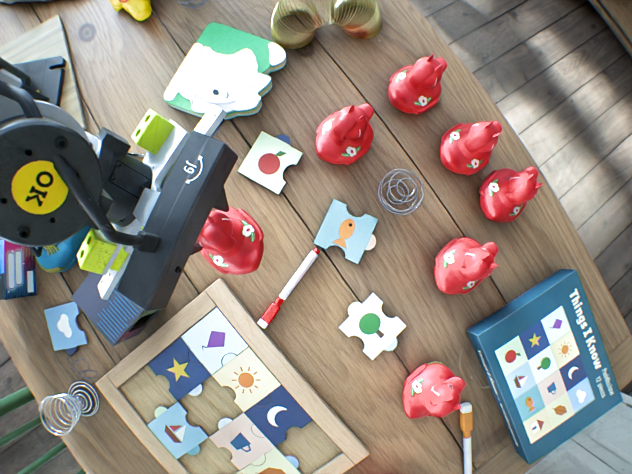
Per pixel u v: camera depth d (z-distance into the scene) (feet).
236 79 1.534
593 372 1.428
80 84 1.623
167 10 1.637
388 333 1.555
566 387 1.426
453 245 1.490
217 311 1.543
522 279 1.585
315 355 1.574
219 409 1.547
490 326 1.445
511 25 4.163
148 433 1.518
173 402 1.547
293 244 1.592
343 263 1.588
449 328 1.577
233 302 1.542
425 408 1.426
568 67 4.143
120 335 1.328
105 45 1.631
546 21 4.169
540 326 1.437
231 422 1.524
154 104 1.617
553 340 1.435
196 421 1.544
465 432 1.517
